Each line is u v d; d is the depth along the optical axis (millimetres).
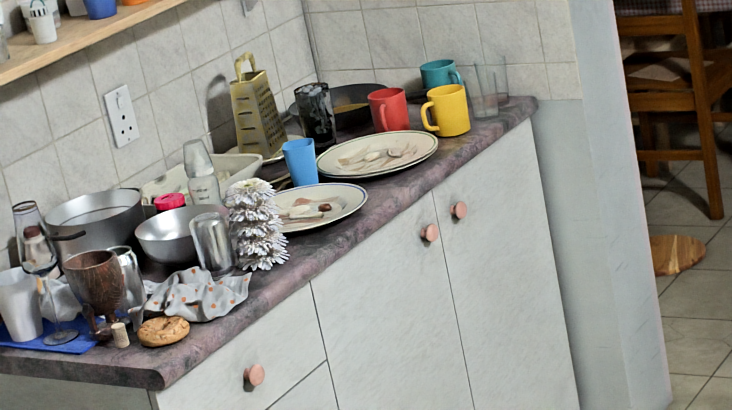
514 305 3657
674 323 4525
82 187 3320
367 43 3890
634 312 3895
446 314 3408
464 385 3475
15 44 3055
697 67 5019
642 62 5426
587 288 3828
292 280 2907
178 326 2707
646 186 5607
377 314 3188
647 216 5337
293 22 3918
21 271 2864
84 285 2727
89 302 2746
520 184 3672
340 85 3978
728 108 6246
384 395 3213
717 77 5126
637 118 5703
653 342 3992
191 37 3601
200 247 2929
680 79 5155
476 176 3505
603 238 3752
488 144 3490
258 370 2823
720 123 6059
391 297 3229
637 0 5292
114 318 2798
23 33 3146
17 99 3164
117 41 3401
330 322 3054
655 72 5273
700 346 4357
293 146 3353
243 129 3606
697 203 5360
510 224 3635
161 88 3520
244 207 2938
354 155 3462
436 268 3372
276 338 2913
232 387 2809
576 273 3828
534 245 3733
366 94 3875
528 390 3719
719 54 5338
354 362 3123
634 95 5179
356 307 3126
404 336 3272
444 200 3394
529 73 3688
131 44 3437
